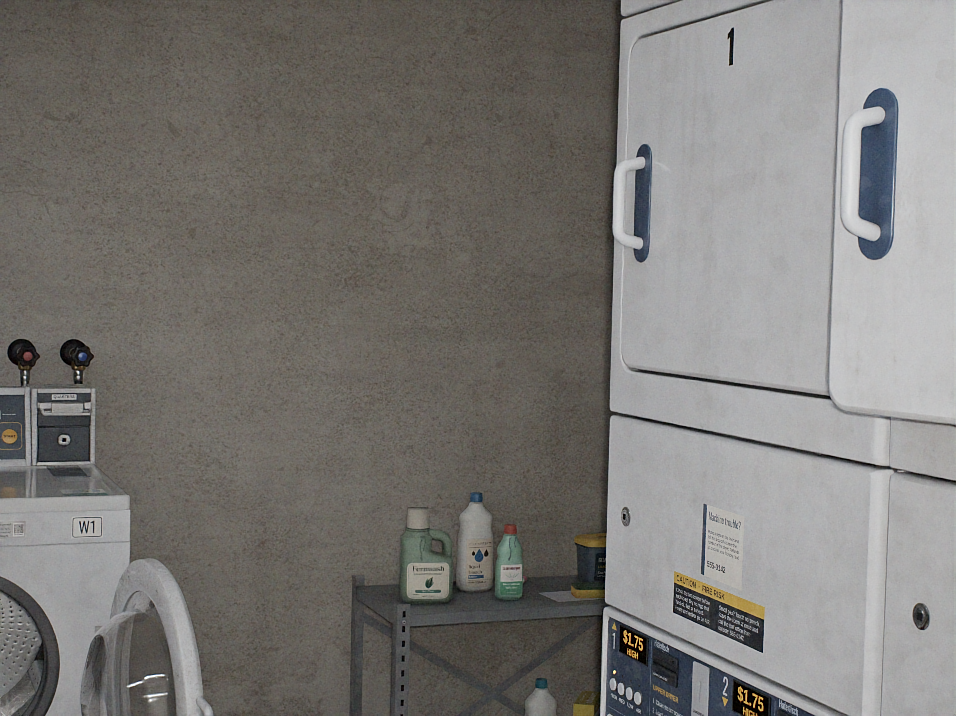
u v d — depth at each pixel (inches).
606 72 178.86
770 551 75.90
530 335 177.31
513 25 174.41
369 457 171.20
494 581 175.65
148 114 160.47
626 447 90.41
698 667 82.72
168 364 162.68
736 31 78.75
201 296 163.52
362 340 170.15
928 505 64.57
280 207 166.02
